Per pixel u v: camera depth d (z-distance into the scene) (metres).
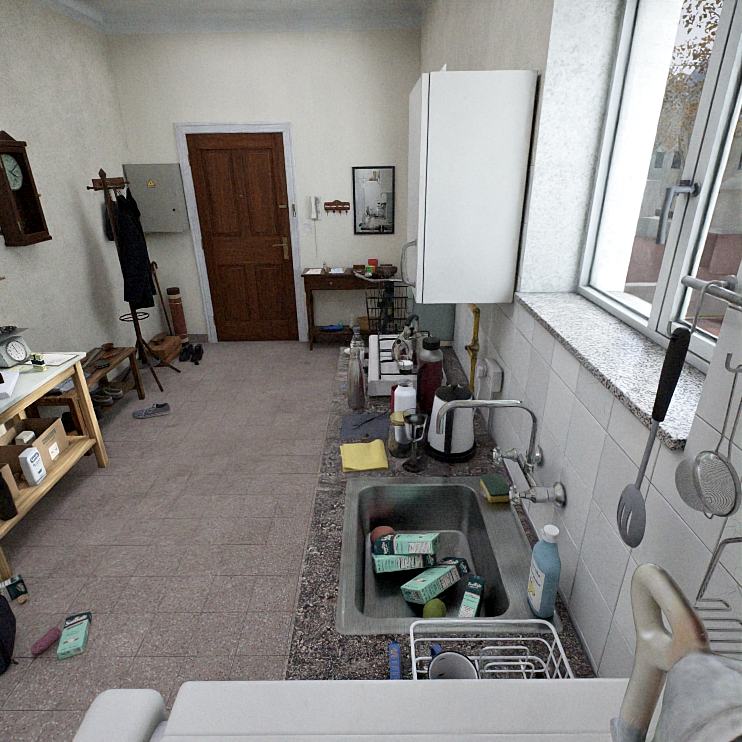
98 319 3.890
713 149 0.821
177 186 4.396
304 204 4.598
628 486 0.662
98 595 2.156
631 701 0.243
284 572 2.261
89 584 2.213
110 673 1.824
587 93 1.176
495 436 1.687
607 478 0.875
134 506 2.713
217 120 4.305
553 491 1.073
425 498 1.472
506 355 1.534
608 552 0.875
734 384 0.479
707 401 0.610
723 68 0.792
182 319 4.959
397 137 4.358
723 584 0.585
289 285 4.925
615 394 0.807
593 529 0.934
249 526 2.551
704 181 0.842
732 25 0.771
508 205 1.313
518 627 1.006
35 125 3.188
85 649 1.916
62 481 2.937
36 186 3.190
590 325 1.096
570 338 1.019
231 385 4.170
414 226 1.455
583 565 0.982
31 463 2.495
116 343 4.158
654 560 0.731
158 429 3.496
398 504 1.480
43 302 3.245
